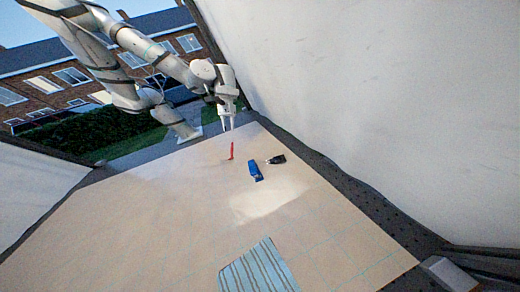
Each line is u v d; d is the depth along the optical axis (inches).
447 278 7.60
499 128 4.59
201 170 23.67
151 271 12.63
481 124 4.90
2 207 22.08
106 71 19.72
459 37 4.03
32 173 27.22
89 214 21.83
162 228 16.14
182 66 21.35
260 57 15.92
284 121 24.33
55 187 28.90
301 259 10.72
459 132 5.55
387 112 7.21
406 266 9.06
